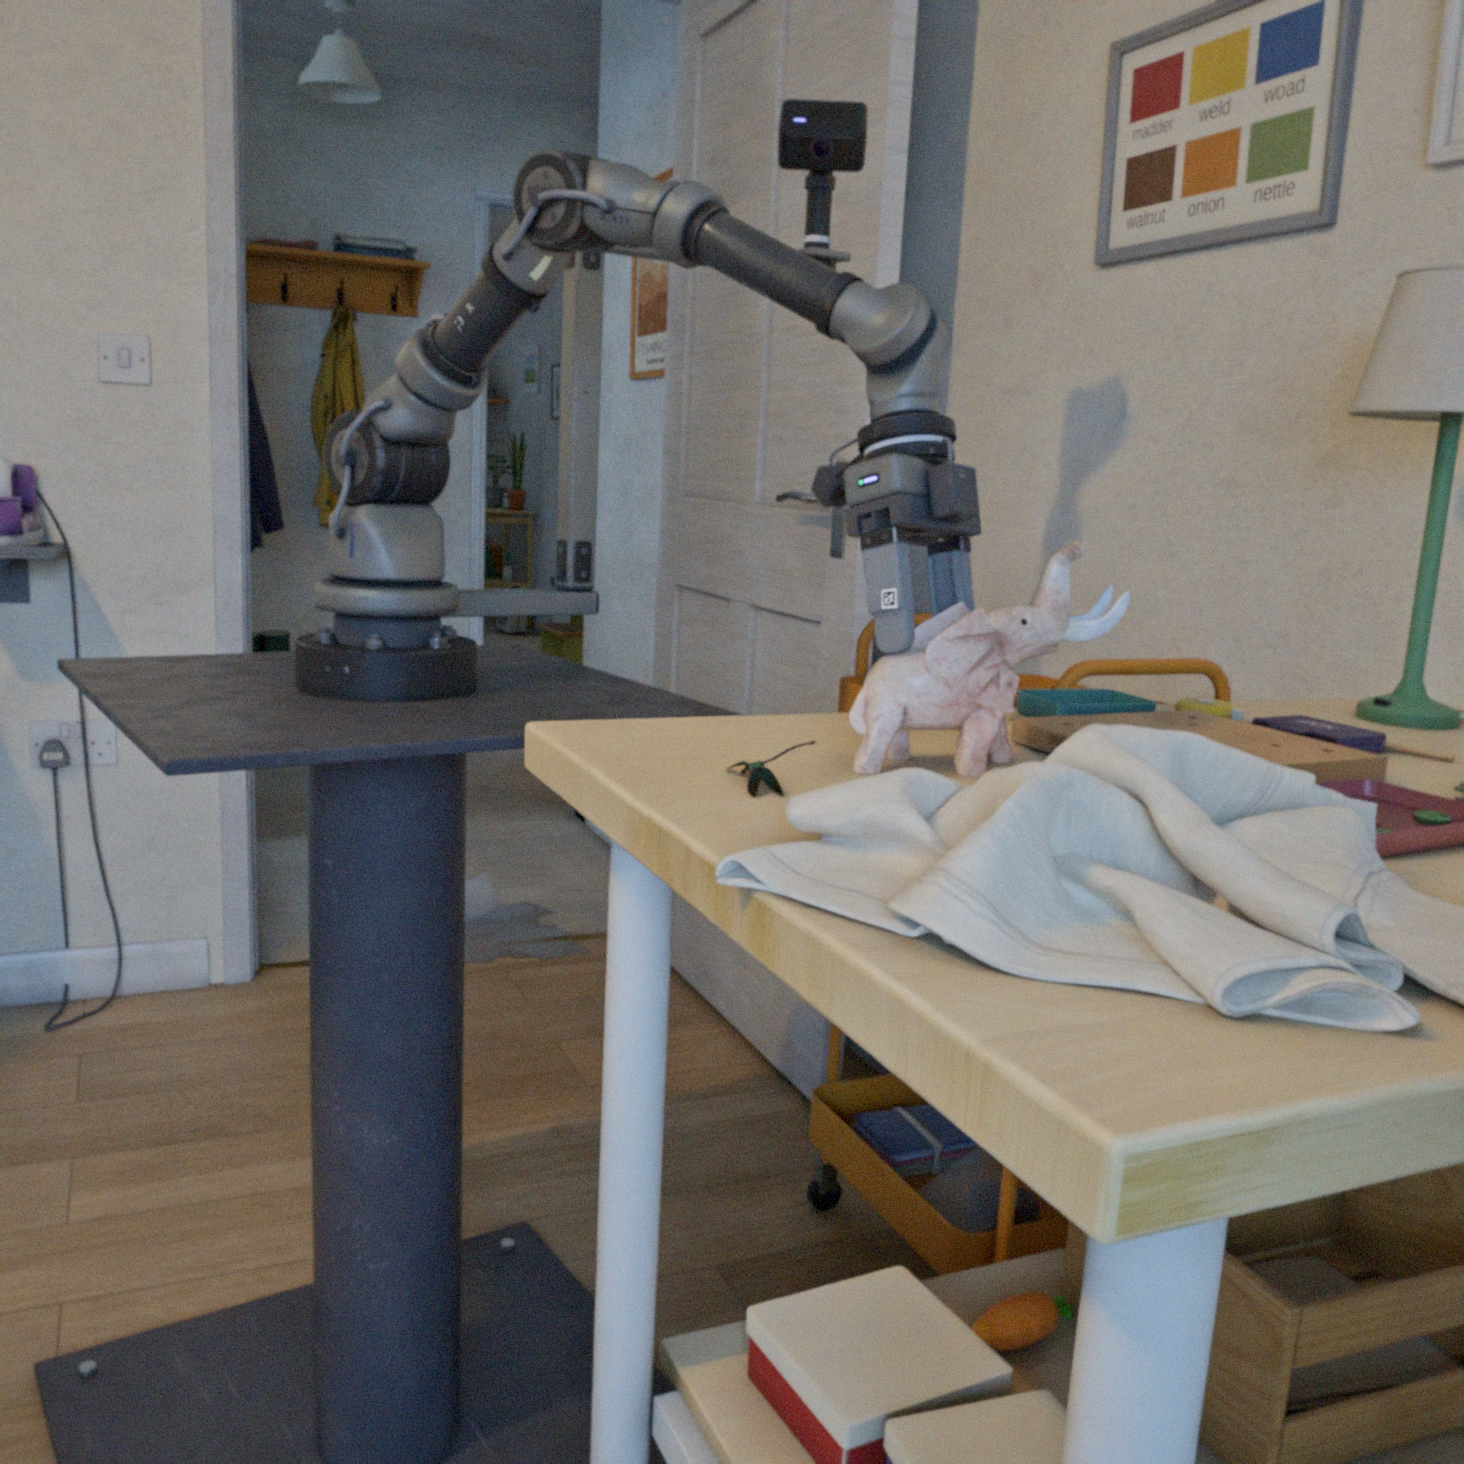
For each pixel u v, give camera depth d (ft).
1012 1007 1.713
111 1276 5.686
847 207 6.928
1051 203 6.344
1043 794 1.999
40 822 8.237
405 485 4.057
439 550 4.174
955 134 7.054
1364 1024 1.691
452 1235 4.572
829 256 4.852
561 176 3.432
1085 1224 1.415
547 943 9.891
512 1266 5.838
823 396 7.238
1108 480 6.043
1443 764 3.474
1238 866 1.891
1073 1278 3.998
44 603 8.005
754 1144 7.098
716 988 8.766
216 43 7.737
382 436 3.958
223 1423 4.804
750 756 3.137
